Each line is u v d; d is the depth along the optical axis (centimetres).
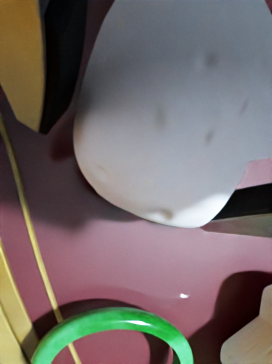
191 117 5.1
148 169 5.8
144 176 6.0
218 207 6.9
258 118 5.4
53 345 10.2
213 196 6.5
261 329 13.6
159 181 6.1
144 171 5.9
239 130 5.5
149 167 5.8
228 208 7.6
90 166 6.2
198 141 5.4
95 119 5.2
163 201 6.6
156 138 5.3
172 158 5.6
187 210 6.9
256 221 7.1
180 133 5.3
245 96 5.0
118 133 5.2
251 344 13.3
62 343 10.2
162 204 6.7
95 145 5.6
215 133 5.4
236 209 7.3
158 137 5.3
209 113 5.1
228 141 5.6
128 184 6.2
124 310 10.9
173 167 5.8
